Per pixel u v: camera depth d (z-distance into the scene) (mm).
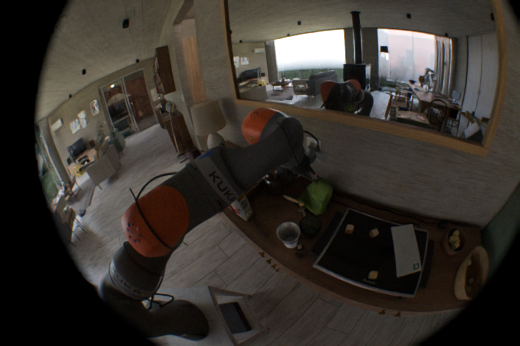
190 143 2783
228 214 603
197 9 861
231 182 271
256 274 789
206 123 878
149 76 4091
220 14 712
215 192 246
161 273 134
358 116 472
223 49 825
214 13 744
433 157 339
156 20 1599
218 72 966
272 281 733
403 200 463
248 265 865
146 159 2405
